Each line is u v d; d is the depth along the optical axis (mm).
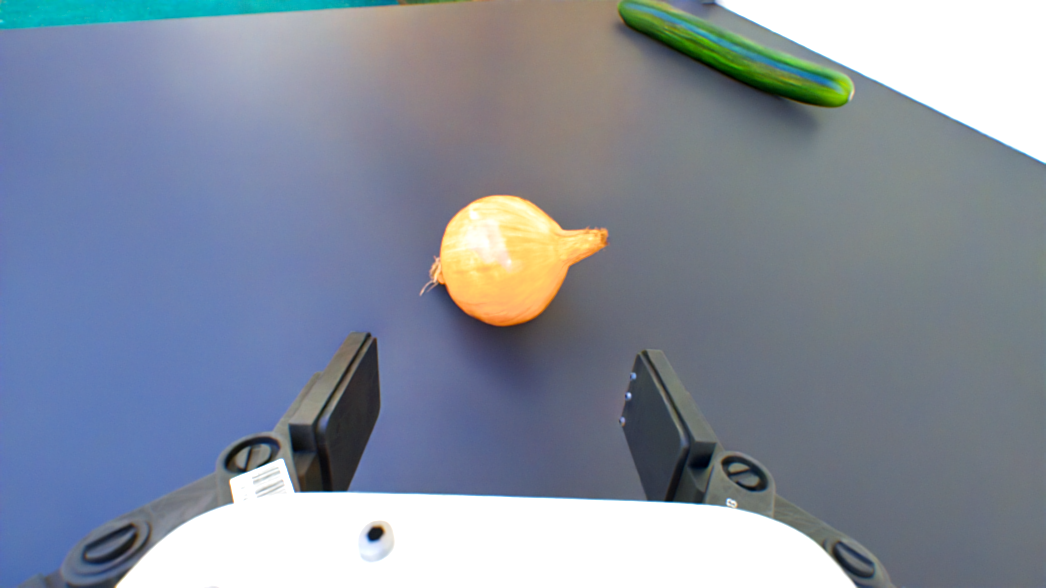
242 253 262
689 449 96
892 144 477
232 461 81
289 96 384
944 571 194
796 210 368
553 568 53
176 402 200
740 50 514
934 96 556
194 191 291
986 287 332
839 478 217
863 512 207
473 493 191
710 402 236
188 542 52
